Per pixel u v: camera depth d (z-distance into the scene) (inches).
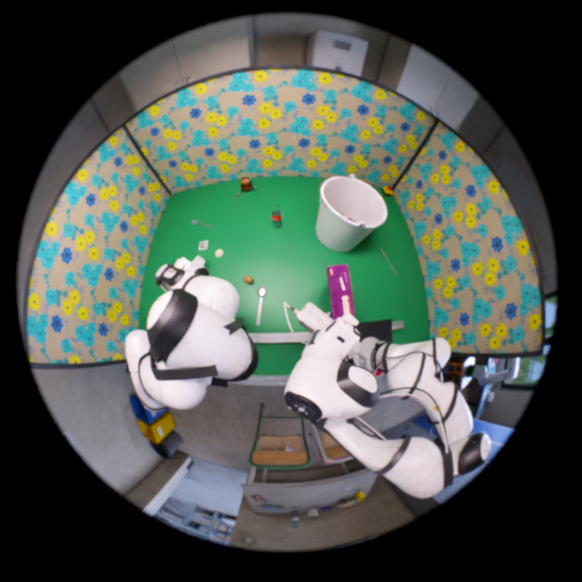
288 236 31.64
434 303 25.99
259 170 34.46
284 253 30.62
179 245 30.98
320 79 9.96
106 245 16.05
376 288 29.14
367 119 17.28
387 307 28.13
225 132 21.52
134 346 9.83
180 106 11.16
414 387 8.70
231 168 32.48
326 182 22.18
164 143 18.51
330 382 8.06
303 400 7.02
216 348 7.40
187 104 11.43
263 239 31.37
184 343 6.18
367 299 28.53
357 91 11.05
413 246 32.35
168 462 22.32
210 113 15.67
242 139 24.31
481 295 12.46
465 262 16.50
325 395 7.21
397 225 33.81
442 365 9.47
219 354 7.51
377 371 19.41
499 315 7.58
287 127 22.16
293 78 10.19
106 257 16.43
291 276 29.43
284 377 23.54
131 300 24.27
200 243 31.06
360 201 26.70
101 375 19.28
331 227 24.33
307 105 16.48
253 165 32.56
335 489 14.23
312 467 36.89
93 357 10.06
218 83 9.07
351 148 26.32
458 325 17.82
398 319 27.47
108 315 16.62
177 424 40.94
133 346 9.76
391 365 15.38
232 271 29.49
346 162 30.97
